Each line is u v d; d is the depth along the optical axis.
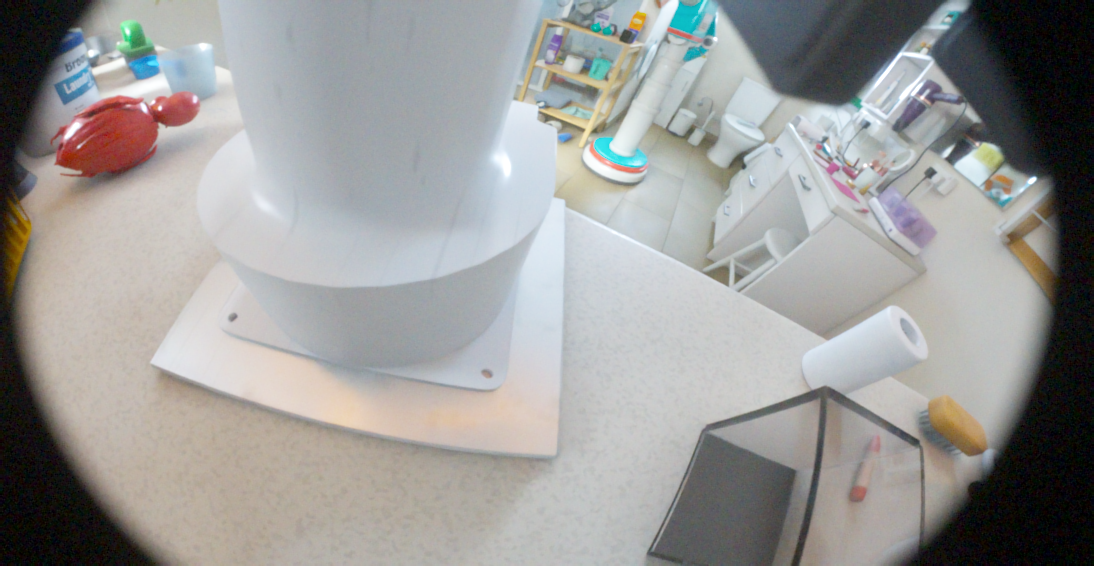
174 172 0.180
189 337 0.110
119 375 0.091
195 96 0.185
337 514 0.091
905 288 0.748
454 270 0.086
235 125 0.233
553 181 0.123
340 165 0.070
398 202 0.085
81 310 0.099
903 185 0.922
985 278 0.476
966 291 0.523
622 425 0.145
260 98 0.056
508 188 0.113
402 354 0.118
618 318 0.190
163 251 0.140
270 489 0.089
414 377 0.127
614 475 0.127
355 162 0.070
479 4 0.051
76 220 0.128
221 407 0.104
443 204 0.094
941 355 0.520
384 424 0.115
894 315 0.143
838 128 1.596
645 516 0.114
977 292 0.488
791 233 1.246
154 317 0.116
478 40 0.059
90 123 0.122
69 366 0.081
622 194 1.892
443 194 0.092
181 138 0.206
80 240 0.121
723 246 1.595
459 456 0.121
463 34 0.055
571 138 2.237
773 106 2.356
